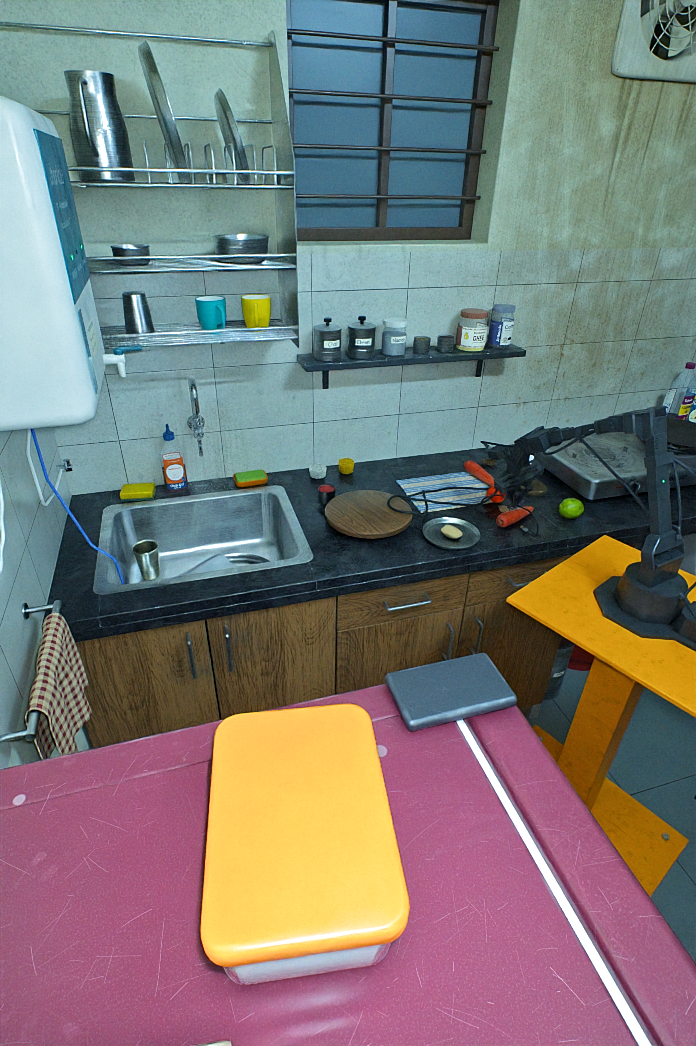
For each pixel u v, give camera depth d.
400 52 1.507
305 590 1.388
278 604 1.386
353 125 1.561
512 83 1.499
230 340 1.396
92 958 0.325
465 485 1.815
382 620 1.554
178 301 1.537
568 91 1.548
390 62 1.488
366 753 0.374
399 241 1.700
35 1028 0.298
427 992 0.314
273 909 0.294
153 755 0.438
